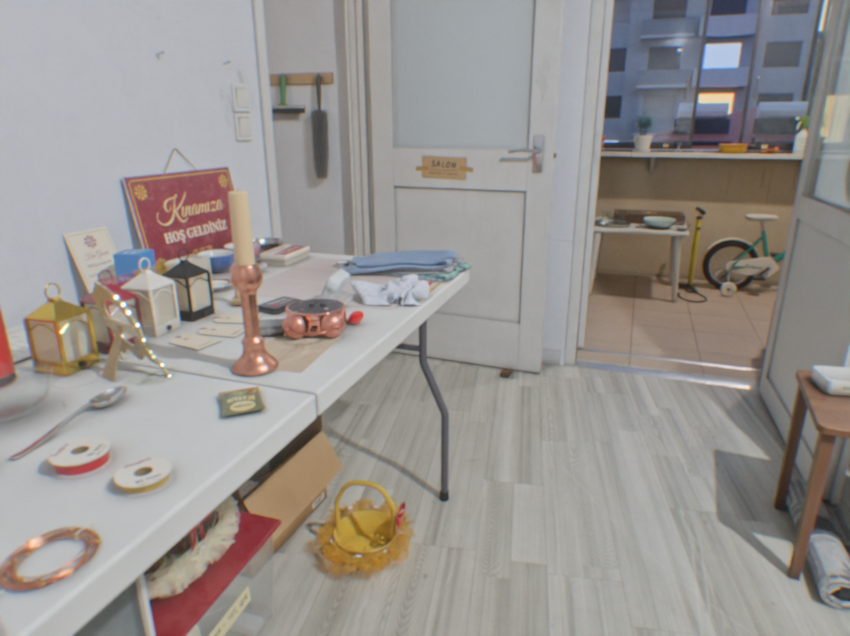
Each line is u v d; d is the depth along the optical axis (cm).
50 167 126.3
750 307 377.5
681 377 272.5
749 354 301.1
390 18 254.4
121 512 61.9
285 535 165.7
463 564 158.0
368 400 251.6
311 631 137.2
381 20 255.7
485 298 277.3
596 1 237.9
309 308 114.6
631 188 441.5
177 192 158.5
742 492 188.6
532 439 220.4
